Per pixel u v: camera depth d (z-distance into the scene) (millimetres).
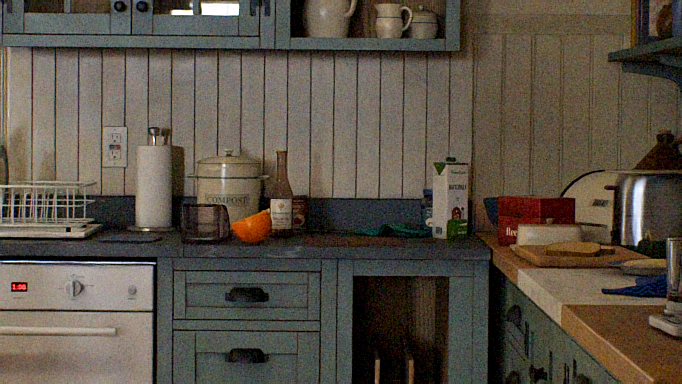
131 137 4934
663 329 2595
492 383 4691
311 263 4358
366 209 4932
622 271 3691
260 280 4359
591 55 4943
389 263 4359
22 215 4763
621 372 2385
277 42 4614
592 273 3634
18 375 4355
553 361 3450
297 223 4832
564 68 4945
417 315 4955
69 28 4610
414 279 4951
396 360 4960
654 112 4950
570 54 4941
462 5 4936
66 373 4356
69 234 4442
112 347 4354
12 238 4483
